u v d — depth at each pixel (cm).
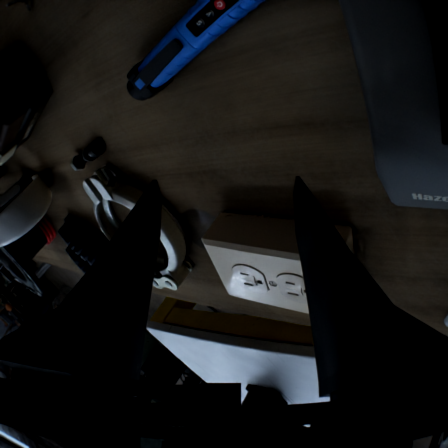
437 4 6.6
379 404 6.7
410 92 9.9
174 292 46.3
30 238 51.4
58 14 21.6
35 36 24.5
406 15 8.1
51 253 66.9
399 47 9.0
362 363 7.5
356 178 20.1
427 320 25.0
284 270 24.0
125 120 27.0
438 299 22.8
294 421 8.4
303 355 35.5
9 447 668.0
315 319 11.8
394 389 6.8
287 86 18.2
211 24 15.1
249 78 19.0
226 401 7.3
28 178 43.4
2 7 23.4
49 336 7.9
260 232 25.2
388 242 22.1
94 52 23.0
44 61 26.4
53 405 8.9
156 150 27.7
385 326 7.8
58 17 21.8
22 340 7.5
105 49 22.4
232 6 13.9
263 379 47.2
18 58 26.3
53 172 40.4
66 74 26.3
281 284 25.1
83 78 25.7
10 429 763.1
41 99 27.9
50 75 27.4
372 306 8.9
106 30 21.0
